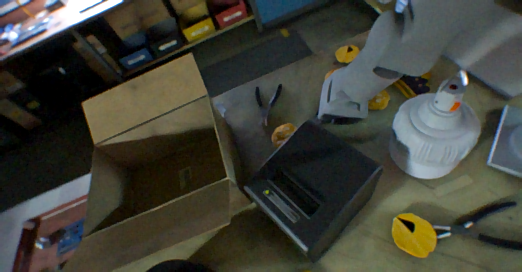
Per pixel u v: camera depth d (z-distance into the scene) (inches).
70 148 88.46
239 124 25.41
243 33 98.86
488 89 20.41
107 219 19.52
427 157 15.12
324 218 14.30
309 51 82.72
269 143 23.19
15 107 93.38
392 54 11.46
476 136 14.33
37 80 96.82
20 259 30.48
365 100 16.16
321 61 27.26
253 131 24.45
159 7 95.15
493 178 16.81
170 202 16.52
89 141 87.70
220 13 89.38
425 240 15.46
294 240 14.38
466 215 16.08
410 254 15.75
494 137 18.24
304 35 88.16
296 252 17.57
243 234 19.24
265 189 16.28
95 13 73.15
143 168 25.38
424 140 14.73
